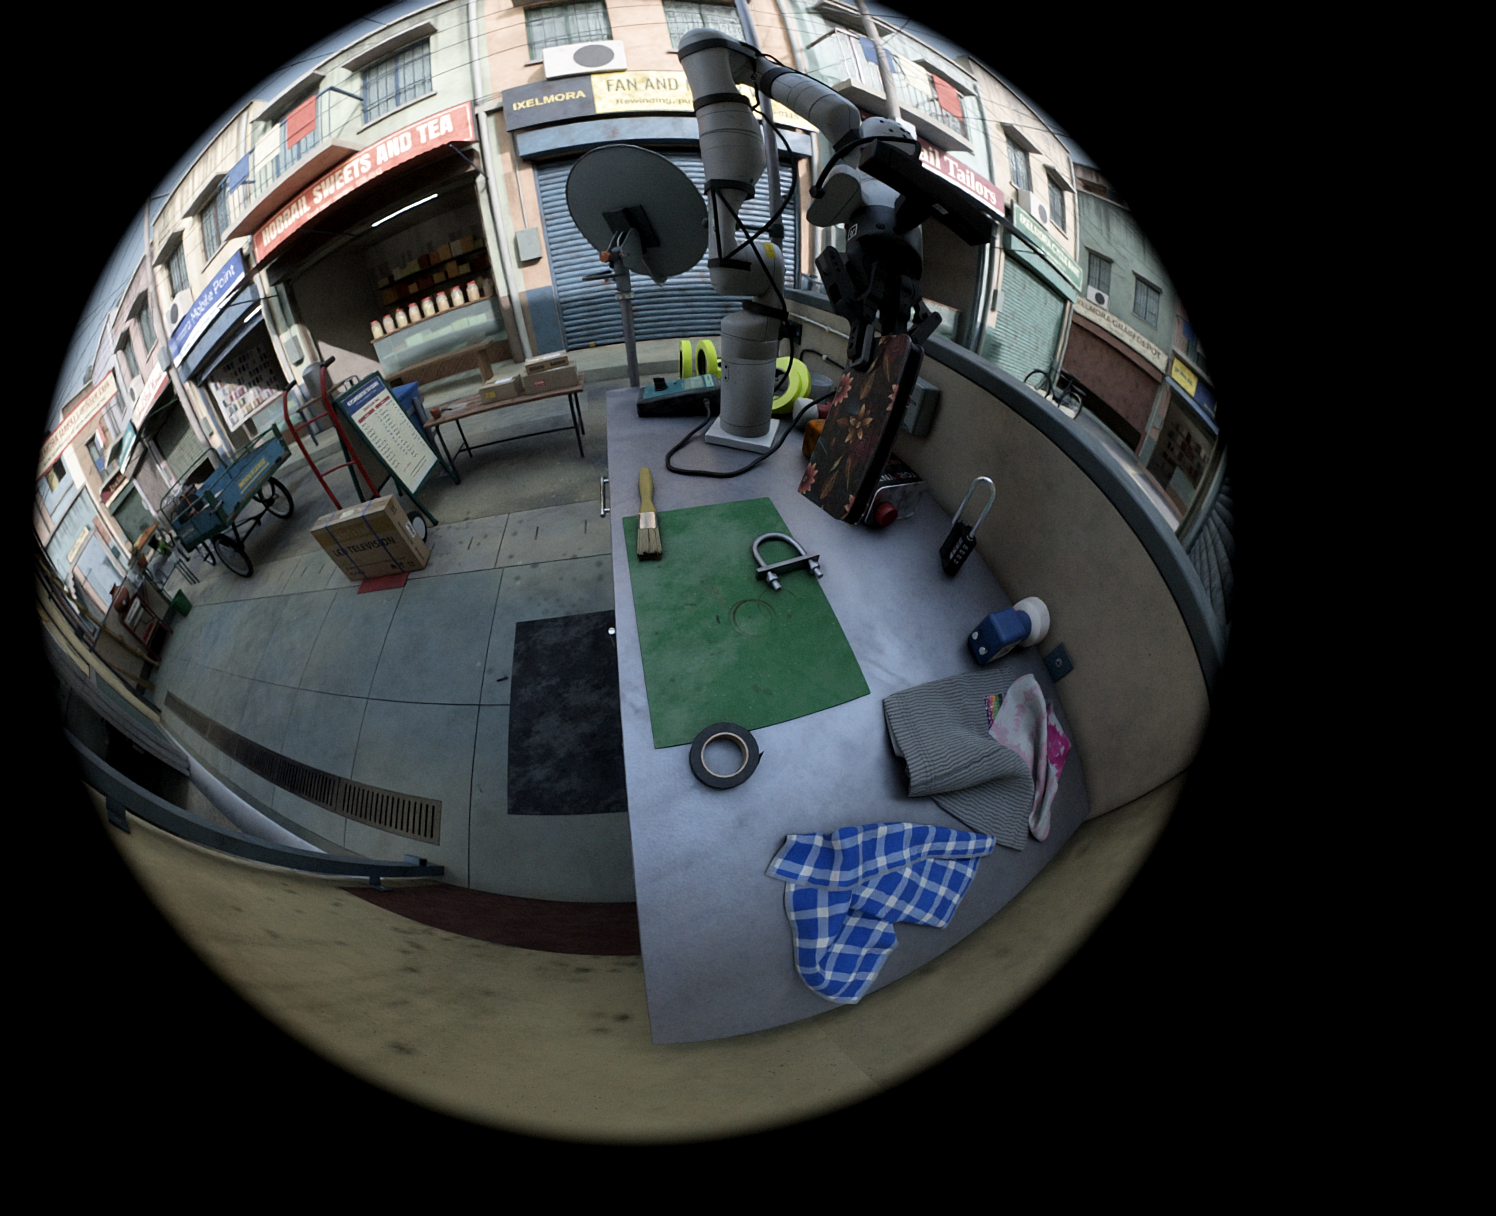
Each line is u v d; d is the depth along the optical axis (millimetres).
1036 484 235
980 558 349
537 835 764
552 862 705
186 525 1165
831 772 227
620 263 995
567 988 175
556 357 1712
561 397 2931
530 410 2807
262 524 2361
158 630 1215
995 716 205
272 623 1391
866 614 329
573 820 798
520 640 1248
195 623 1428
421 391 3668
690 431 632
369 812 756
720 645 328
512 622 1312
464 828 766
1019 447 252
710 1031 72
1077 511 172
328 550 1379
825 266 196
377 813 760
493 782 881
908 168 88
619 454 595
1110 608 120
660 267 1154
